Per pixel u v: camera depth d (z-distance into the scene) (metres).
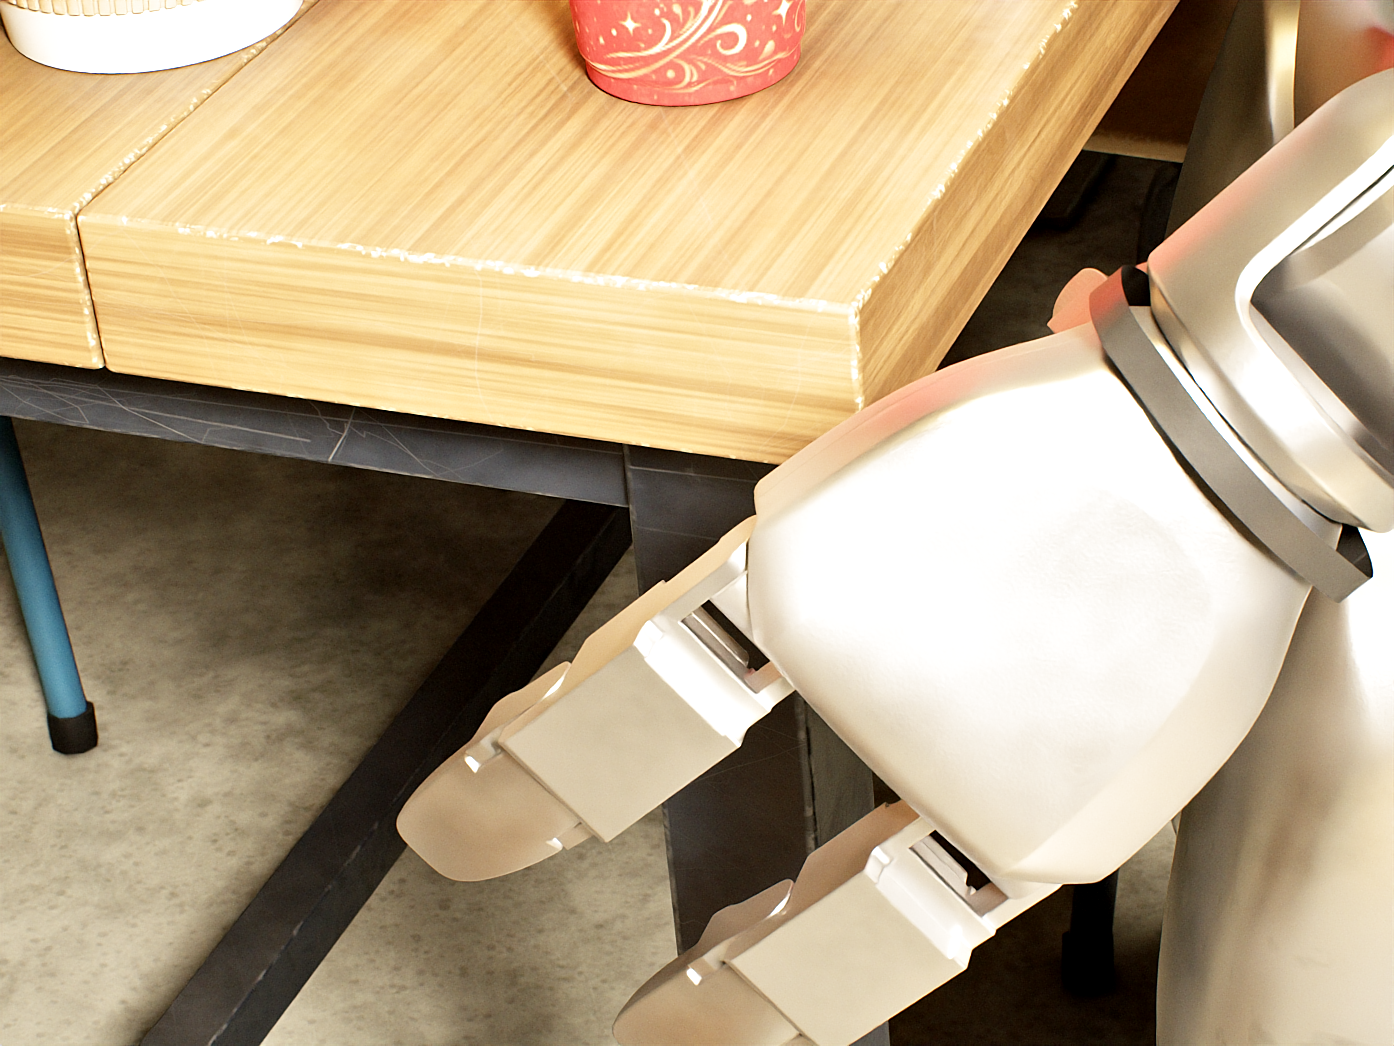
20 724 1.888
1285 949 0.703
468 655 1.623
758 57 0.753
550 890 1.726
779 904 0.606
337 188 0.737
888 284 0.690
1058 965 1.645
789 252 0.696
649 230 0.709
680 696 0.578
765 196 0.718
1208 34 1.448
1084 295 0.642
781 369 0.689
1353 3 0.727
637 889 1.721
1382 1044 0.711
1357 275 0.530
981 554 0.553
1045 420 0.548
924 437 0.552
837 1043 0.608
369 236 0.717
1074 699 0.561
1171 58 1.431
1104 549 0.552
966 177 0.729
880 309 0.688
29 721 1.890
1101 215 2.288
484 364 0.717
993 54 0.767
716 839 0.807
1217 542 0.551
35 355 0.764
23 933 1.732
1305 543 0.546
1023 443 0.548
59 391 0.816
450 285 0.709
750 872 0.808
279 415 0.794
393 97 0.774
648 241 0.705
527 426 0.722
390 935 1.706
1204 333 0.540
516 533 2.013
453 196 0.730
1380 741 0.670
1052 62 0.777
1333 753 0.676
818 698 0.567
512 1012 1.649
